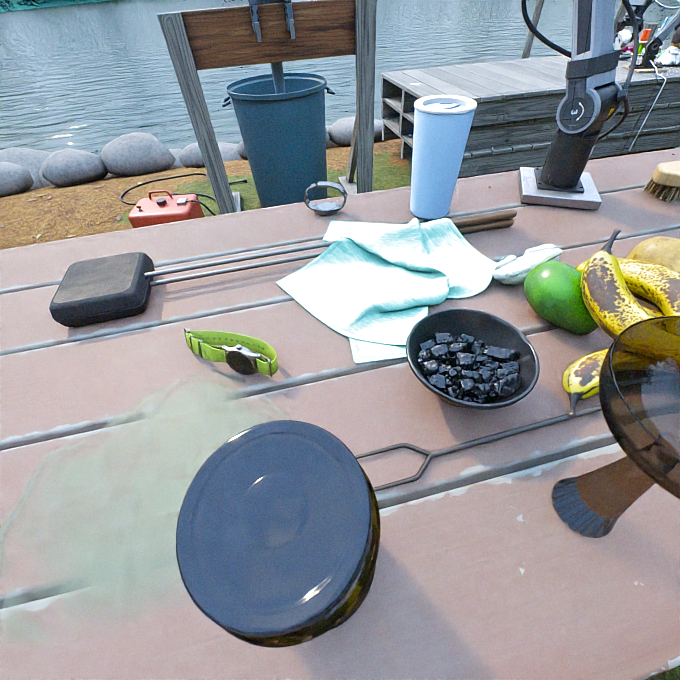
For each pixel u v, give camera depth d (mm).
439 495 289
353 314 421
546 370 371
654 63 2345
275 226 608
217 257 550
